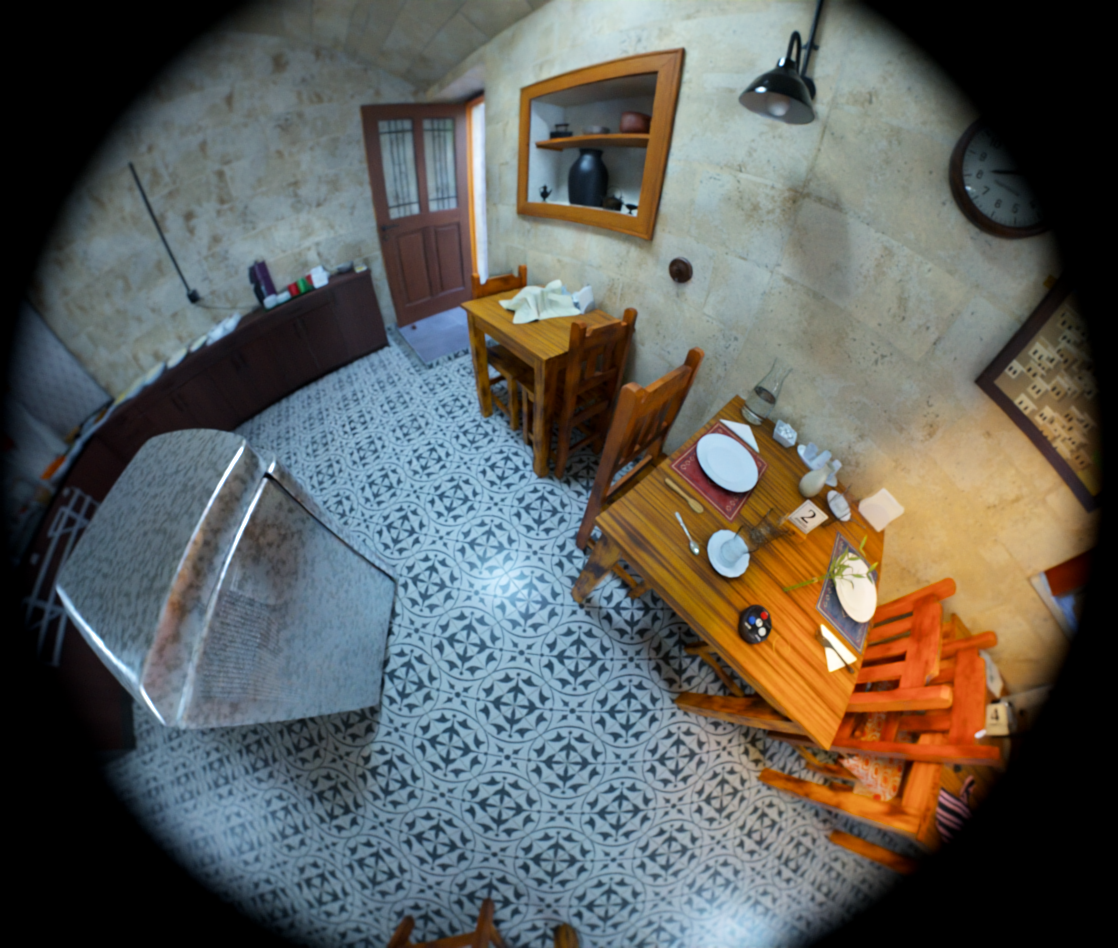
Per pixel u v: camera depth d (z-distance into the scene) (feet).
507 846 1.521
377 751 2.152
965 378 0.860
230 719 0.696
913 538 1.624
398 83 3.027
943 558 1.292
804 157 1.108
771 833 1.243
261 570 1.367
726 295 2.628
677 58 1.063
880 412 1.715
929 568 1.452
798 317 2.085
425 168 5.079
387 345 7.973
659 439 3.552
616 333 3.449
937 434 1.227
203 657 0.704
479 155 5.952
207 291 3.537
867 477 2.036
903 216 0.774
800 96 0.584
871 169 0.754
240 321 4.450
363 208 5.270
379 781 1.872
